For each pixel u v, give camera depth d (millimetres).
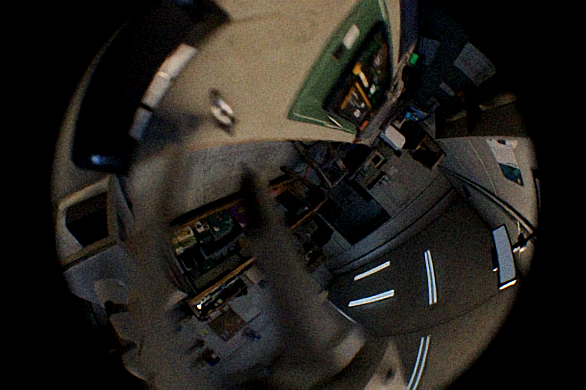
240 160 1254
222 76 76
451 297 648
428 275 1278
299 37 78
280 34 67
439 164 1662
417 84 520
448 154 989
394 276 2102
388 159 2479
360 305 2183
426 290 1144
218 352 1465
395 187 2568
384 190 2746
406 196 2460
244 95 108
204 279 788
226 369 1176
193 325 1669
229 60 67
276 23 54
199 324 1778
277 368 1482
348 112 268
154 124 61
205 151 865
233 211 1386
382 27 72
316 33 80
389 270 2405
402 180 2425
